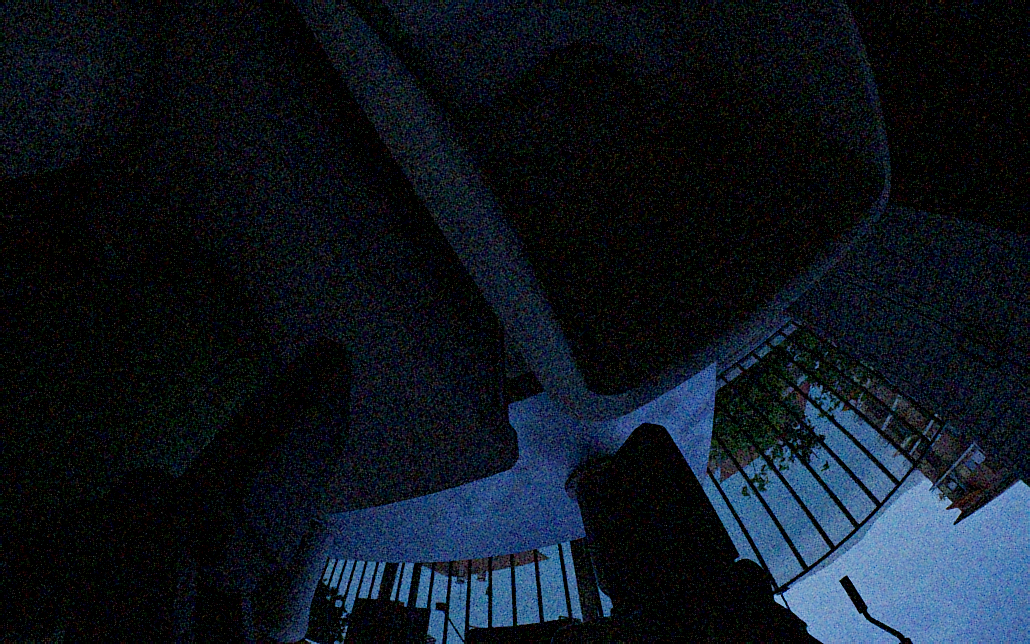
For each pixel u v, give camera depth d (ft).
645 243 1.009
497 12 0.858
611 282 0.918
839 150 0.484
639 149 1.119
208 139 0.220
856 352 1.797
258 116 0.224
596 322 0.877
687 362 0.586
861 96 0.272
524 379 1.213
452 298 0.603
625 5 0.800
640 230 1.228
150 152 0.204
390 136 0.409
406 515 1.478
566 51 0.941
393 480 0.446
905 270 0.897
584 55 0.868
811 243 0.509
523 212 1.250
